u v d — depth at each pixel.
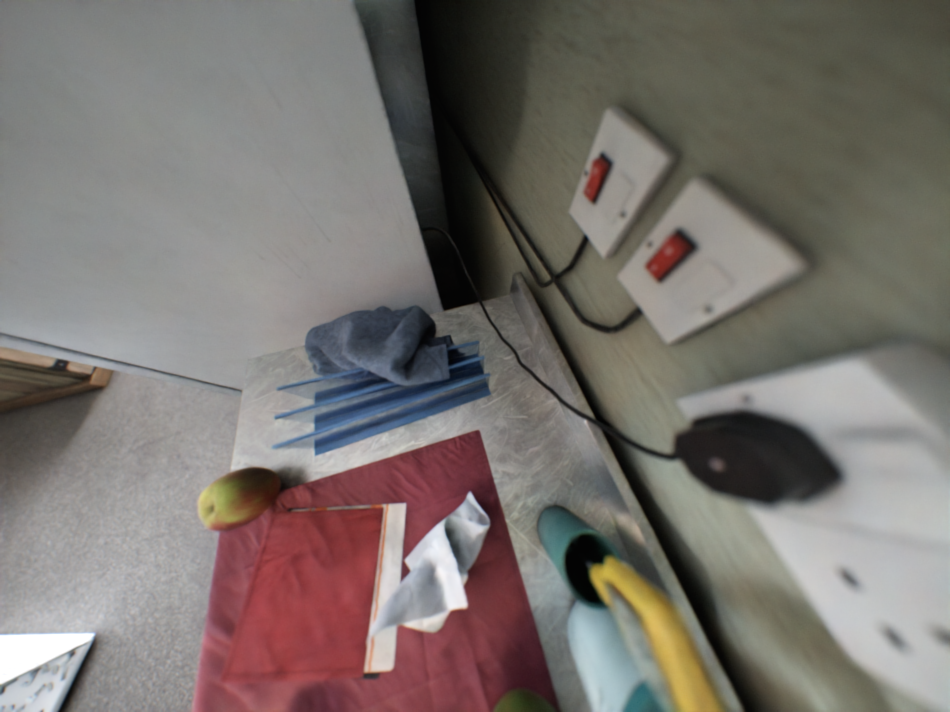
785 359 0.125
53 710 0.777
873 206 0.089
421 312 0.366
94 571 0.957
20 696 0.807
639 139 0.158
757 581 0.174
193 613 0.899
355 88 0.223
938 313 0.083
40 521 1.034
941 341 0.084
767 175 0.113
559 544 0.214
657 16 0.138
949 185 0.076
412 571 0.261
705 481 0.127
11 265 0.268
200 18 0.171
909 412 0.077
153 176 0.237
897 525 0.085
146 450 1.158
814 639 0.148
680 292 0.158
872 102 0.084
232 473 0.274
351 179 0.287
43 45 0.164
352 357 0.297
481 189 0.566
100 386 1.289
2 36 0.158
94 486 1.092
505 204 0.417
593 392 0.325
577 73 0.204
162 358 0.465
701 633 0.209
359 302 0.482
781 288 0.119
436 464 0.324
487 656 0.244
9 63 0.166
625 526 0.264
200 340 0.451
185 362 0.494
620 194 0.182
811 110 0.097
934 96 0.074
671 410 0.206
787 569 0.152
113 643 0.866
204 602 0.913
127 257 0.293
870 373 0.082
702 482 0.129
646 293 0.185
